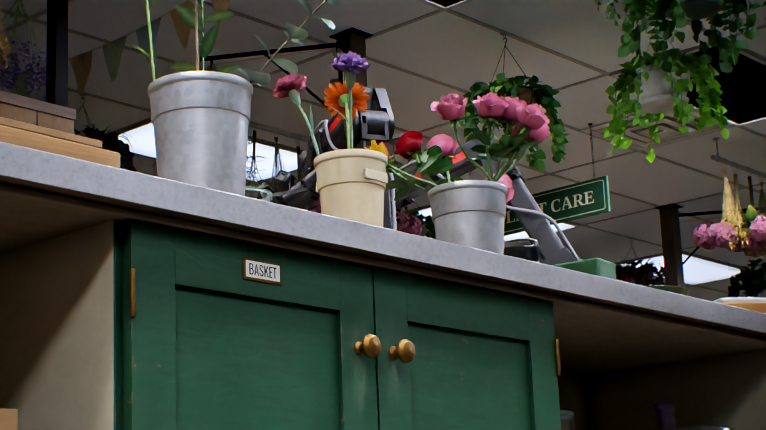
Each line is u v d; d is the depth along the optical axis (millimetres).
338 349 2079
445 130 7900
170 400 1834
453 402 2245
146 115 7485
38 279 1940
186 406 1862
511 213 8141
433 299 2242
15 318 1964
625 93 6194
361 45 6472
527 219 3112
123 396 1803
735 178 8279
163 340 1843
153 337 1832
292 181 3255
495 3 6210
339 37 6486
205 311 1913
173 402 1837
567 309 2552
